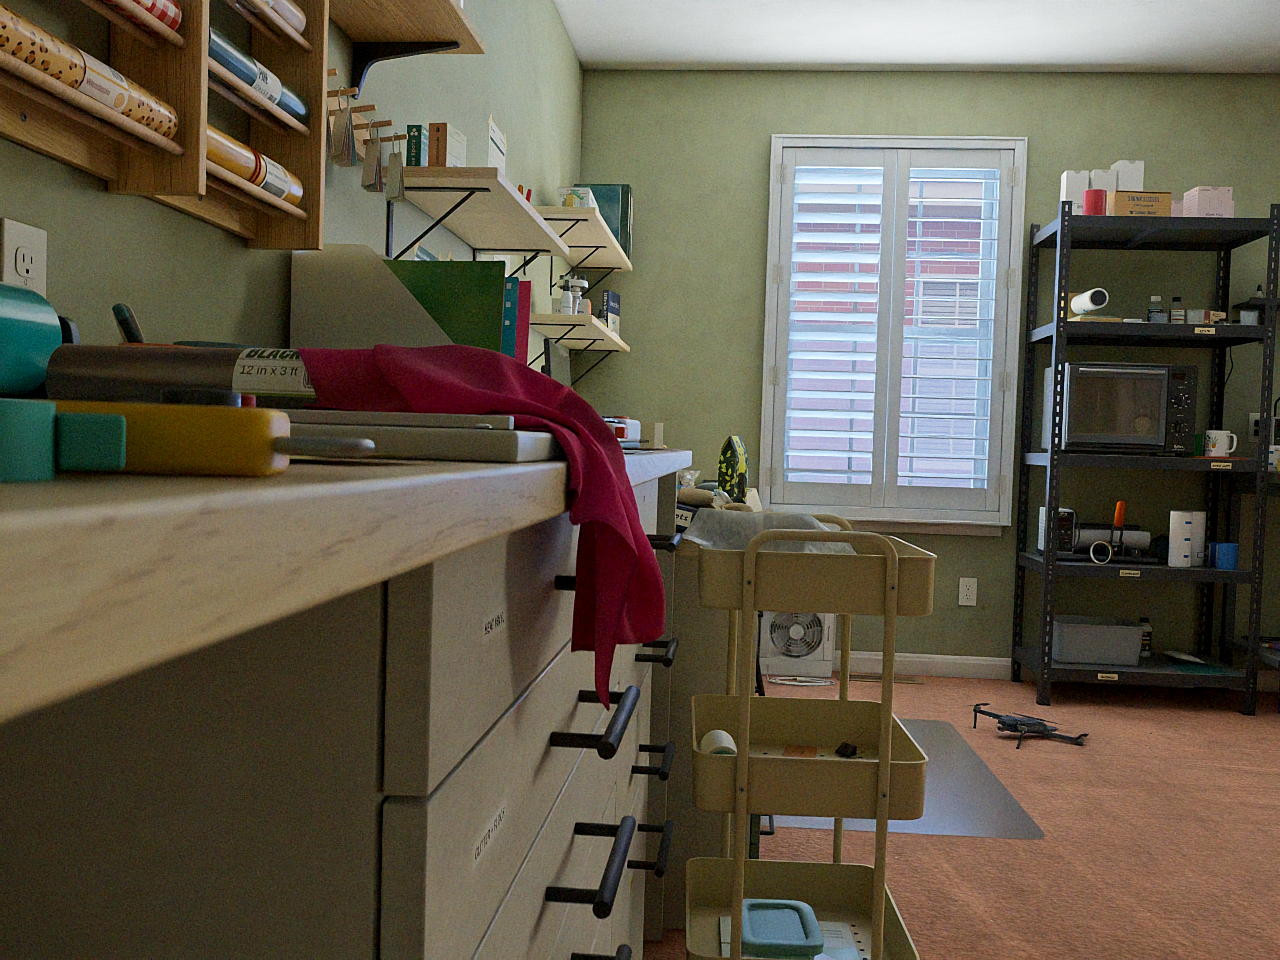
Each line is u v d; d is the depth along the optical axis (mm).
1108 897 2406
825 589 1627
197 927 452
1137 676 4209
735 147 4741
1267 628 4623
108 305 1298
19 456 226
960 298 4605
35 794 456
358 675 443
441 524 365
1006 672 4706
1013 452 4620
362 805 444
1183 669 4252
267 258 1723
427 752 444
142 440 272
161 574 189
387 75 2251
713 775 1643
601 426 777
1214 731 3913
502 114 3288
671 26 4257
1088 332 4181
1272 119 4553
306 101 1620
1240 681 4177
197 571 201
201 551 203
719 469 3280
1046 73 4622
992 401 4638
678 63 4670
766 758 1636
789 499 4725
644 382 4808
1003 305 4620
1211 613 4590
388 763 445
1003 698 4340
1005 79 4637
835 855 2041
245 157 1416
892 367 4667
